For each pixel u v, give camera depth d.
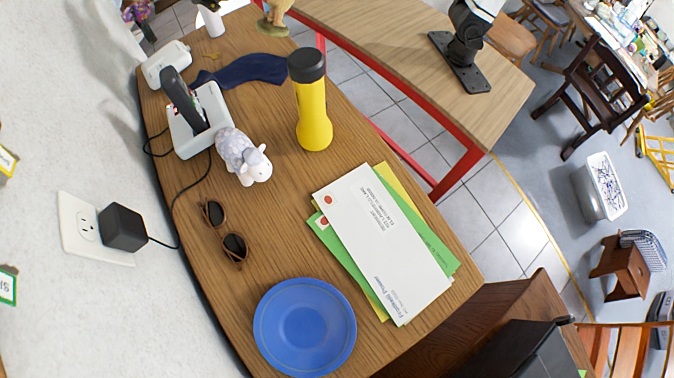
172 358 0.223
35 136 0.149
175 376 0.206
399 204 0.419
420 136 1.456
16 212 0.105
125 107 0.441
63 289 0.131
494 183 1.364
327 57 1.662
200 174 0.441
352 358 0.346
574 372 0.282
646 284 0.779
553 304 0.464
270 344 0.338
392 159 0.450
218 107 0.441
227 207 0.421
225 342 0.366
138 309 0.221
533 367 0.283
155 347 0.209
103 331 0.152
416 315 0.365
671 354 0.304
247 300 0.373
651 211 1.287
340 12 0.574
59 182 0.176
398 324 0.356
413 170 1.385
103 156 0.291
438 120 0.510
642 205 1.308
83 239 0.182
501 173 1.385
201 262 0.390
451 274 0.381
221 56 0.542
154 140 0.468
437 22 0.571
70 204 0.180
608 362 0.927
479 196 1.338
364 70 1.622
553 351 0.303
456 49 0.471
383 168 0.441
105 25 0.436
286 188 0.432
